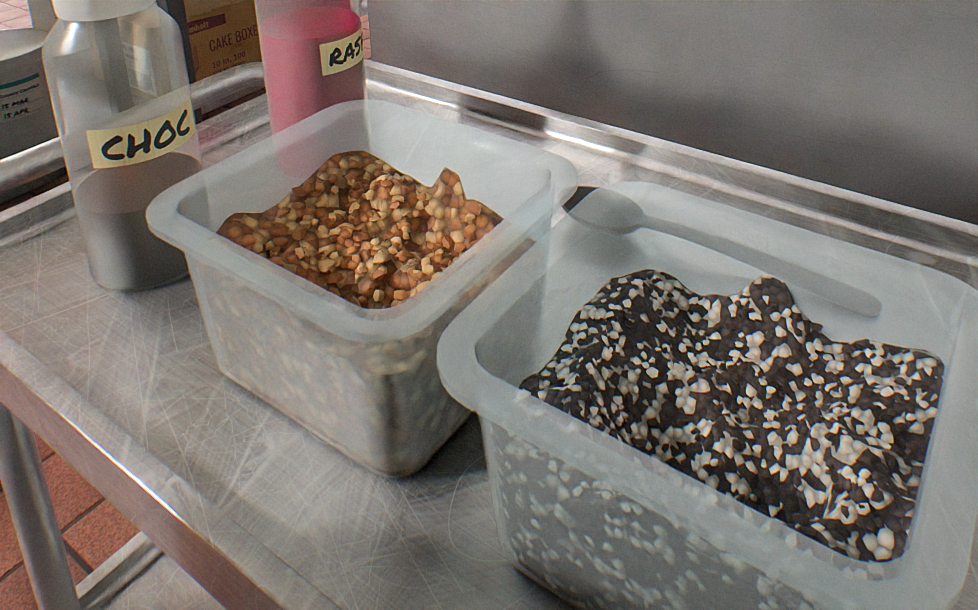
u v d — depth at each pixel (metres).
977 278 0.479
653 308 0.371
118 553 0.666
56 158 0.624
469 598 0.309
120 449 0.359
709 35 0.620
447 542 0.331
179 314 0.470
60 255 0.528
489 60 0.759
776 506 0.301
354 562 0.324
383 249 0.438
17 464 0.542
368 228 0.453
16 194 1.777
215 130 0.669
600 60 0.685
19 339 0.454
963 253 0.496
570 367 0.340
